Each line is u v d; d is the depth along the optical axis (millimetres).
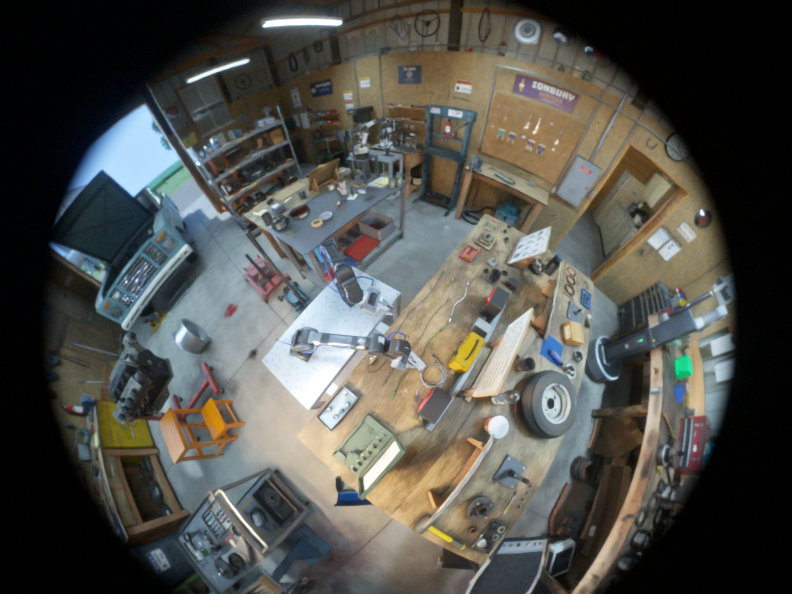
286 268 2460
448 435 825
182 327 1594
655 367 818
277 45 1275
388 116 2241
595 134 843
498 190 2341
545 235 1082
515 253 1272
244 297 2293
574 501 1030
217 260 2730
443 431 835
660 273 1121
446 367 971
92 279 1339
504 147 1736
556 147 1287
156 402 1012
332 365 989
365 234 2412
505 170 2013
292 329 1088
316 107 2582
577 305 1095
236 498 1219
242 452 1457
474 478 719
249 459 1431
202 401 1674
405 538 1117
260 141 1883
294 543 1050
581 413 1452
